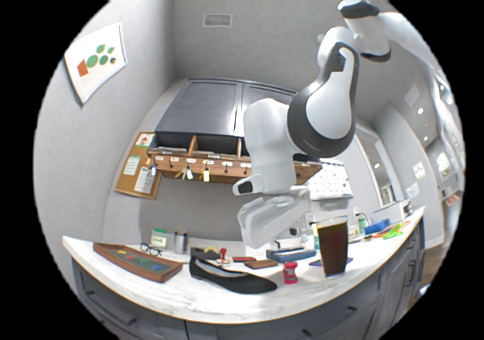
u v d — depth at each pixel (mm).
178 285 178
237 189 258
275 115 231
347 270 203
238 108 805
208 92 874
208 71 1541
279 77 1649
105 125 544
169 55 1109
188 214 741
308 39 1057
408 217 430
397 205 534
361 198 1040
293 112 151
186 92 844
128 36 355
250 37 1124
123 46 371
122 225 572
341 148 142
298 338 92
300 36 1042
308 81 1650
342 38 150
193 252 513
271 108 230
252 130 235
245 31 1046
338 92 127
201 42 1129
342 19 619
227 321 103
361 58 1041
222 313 111
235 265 445
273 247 261
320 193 968
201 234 698
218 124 715
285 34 1051
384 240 300
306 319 123
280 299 152
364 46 150
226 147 766
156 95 1184
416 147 986
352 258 262
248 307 130
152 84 1028
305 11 694
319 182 1020
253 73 1609
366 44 141
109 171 650
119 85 562
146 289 113
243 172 610
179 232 672
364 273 157
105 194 592
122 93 633
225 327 107
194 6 631
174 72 1426
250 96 924
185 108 747
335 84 130
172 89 1372
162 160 563
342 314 121
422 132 1739
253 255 669
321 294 139
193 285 198
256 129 231
